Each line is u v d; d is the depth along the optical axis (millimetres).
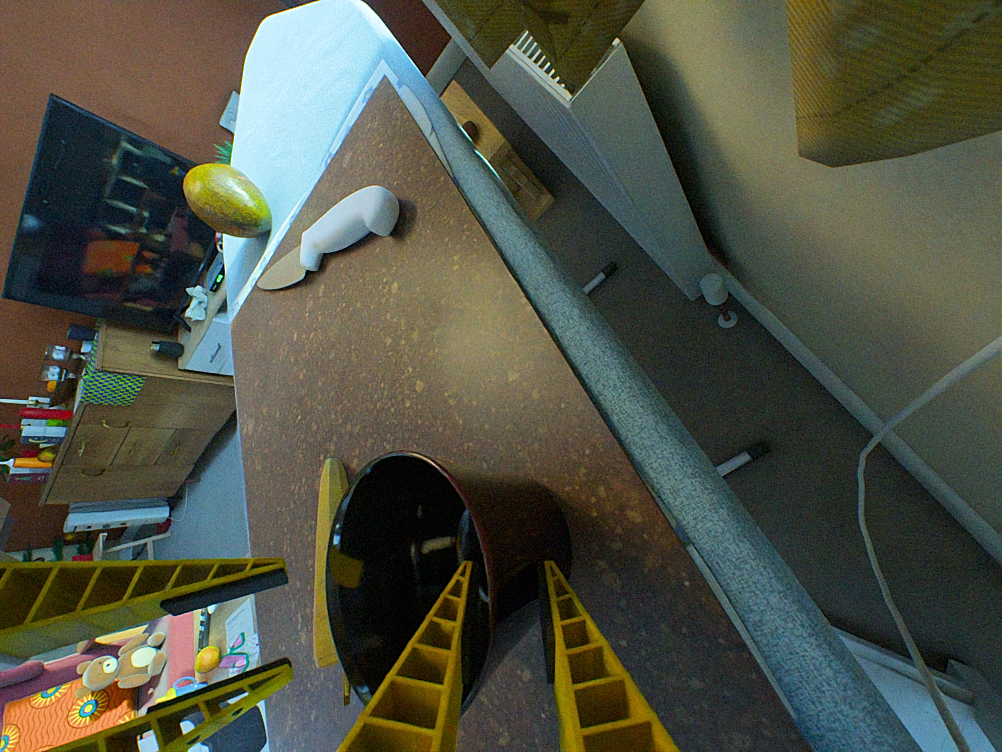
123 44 1321
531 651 161
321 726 235
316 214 364
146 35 1328
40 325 1926
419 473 152
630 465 150
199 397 2177
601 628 146
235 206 405
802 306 592
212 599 119
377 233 269
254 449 359
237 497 2476
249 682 104
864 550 727
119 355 1875
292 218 406
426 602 160
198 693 101
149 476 2537
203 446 2528
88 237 1535
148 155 1415
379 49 354
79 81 1345
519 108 1033
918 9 75
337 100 392
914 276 296
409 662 88
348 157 344
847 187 287
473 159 249
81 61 1311
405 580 161
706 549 133
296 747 246
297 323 349
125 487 2522
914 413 513
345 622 139
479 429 199
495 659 102
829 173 293
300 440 309
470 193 241
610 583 147
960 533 659
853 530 741
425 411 226
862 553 728
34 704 1542
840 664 112
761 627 121
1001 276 224
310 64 460
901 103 96
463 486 115
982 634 625
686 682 127
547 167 1367
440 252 242
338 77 401
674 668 129
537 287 197
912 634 672
